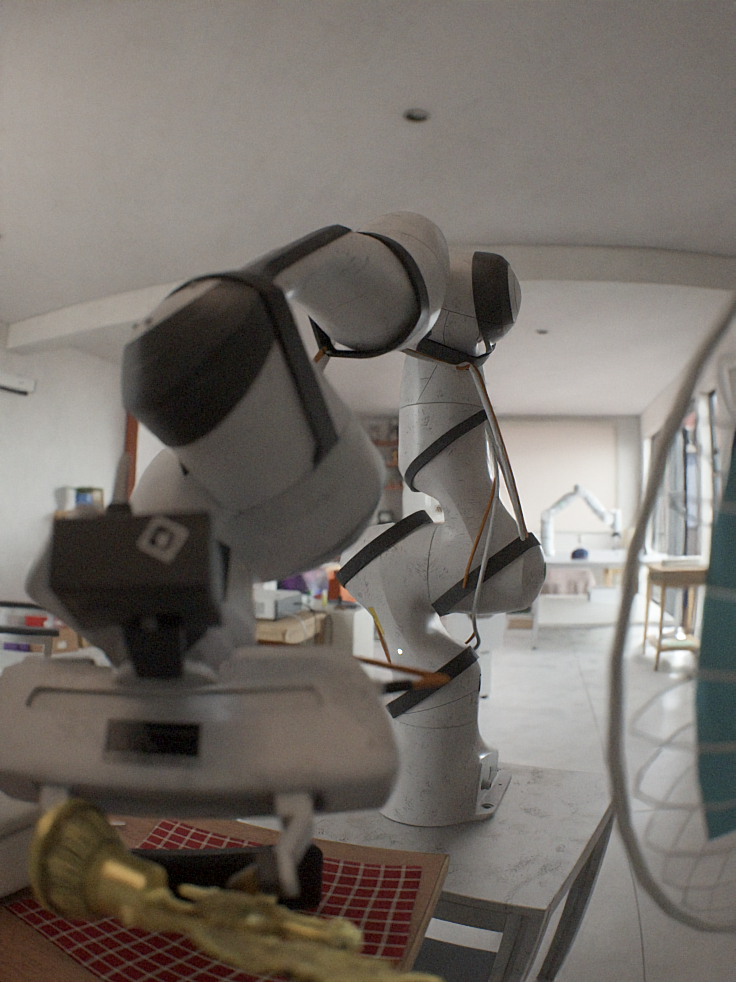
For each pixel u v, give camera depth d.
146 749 0.218
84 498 4.178
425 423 0.701
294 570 0.360
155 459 0.401
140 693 0.248
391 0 1.065
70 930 0.236
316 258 0.386
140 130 1.637
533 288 2.706
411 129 1.749
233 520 0.333
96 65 1.193
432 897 0.362
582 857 0.536
